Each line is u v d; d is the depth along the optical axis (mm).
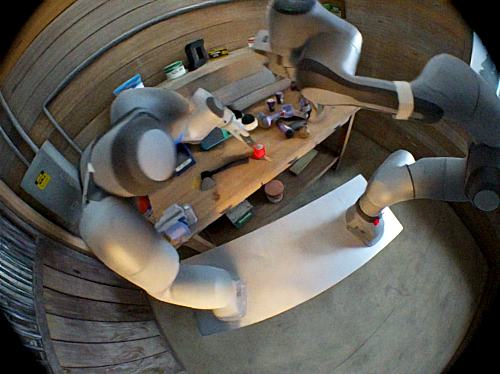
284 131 876
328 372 623
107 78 530
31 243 386
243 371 781
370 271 1049
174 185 876
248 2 613
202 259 710
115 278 1070
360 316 857
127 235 178
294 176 1498
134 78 530
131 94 197
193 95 509
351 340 754
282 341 911
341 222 667
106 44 404
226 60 697
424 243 958
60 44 205
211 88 943
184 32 605
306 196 1621
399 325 645
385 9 526
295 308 1059
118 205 180
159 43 578
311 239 661
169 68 610
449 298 464
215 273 327
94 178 165
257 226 1352
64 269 579
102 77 506
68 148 567
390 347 548
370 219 522
